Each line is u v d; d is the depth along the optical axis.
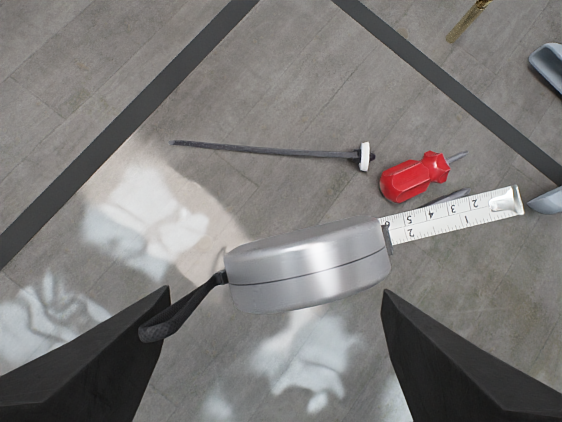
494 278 0.324
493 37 0.367
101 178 0.299
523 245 0.333
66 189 0.294
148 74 0.319
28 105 0.302
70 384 0.074
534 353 0.316
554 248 0.336
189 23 0.332
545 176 0.347
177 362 0.282
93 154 0.301
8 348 0.271
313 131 0.328
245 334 0.292
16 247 0.283
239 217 0.307
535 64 0.355
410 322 0.100
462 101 0.350
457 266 0.322
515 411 0.065
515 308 0.321
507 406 0.068
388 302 0.117
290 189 0.316
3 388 0.070
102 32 0.321
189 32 0.330
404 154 0.334
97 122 0.307
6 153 0.294
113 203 0.297
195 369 0.283
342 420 0.289
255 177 0.314
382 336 0.304
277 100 0.329
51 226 0.288
